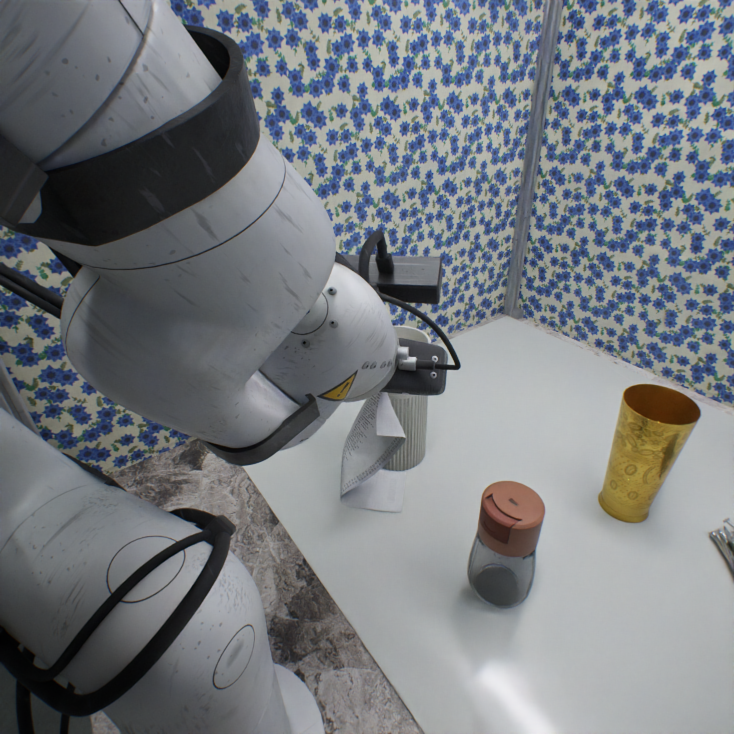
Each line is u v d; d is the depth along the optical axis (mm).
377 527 557
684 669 418
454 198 804
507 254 950
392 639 448
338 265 273
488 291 965
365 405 569
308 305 210
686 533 537
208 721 209
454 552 526
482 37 701
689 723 384
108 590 198
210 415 206
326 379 264
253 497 605
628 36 680
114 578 201
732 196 641
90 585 201
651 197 725
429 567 511
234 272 166
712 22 599
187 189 134
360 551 530
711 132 637
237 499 603
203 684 196
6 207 103
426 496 595
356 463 592
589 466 630
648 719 388
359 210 704
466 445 672
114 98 111
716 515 557
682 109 655
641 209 742
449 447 670
